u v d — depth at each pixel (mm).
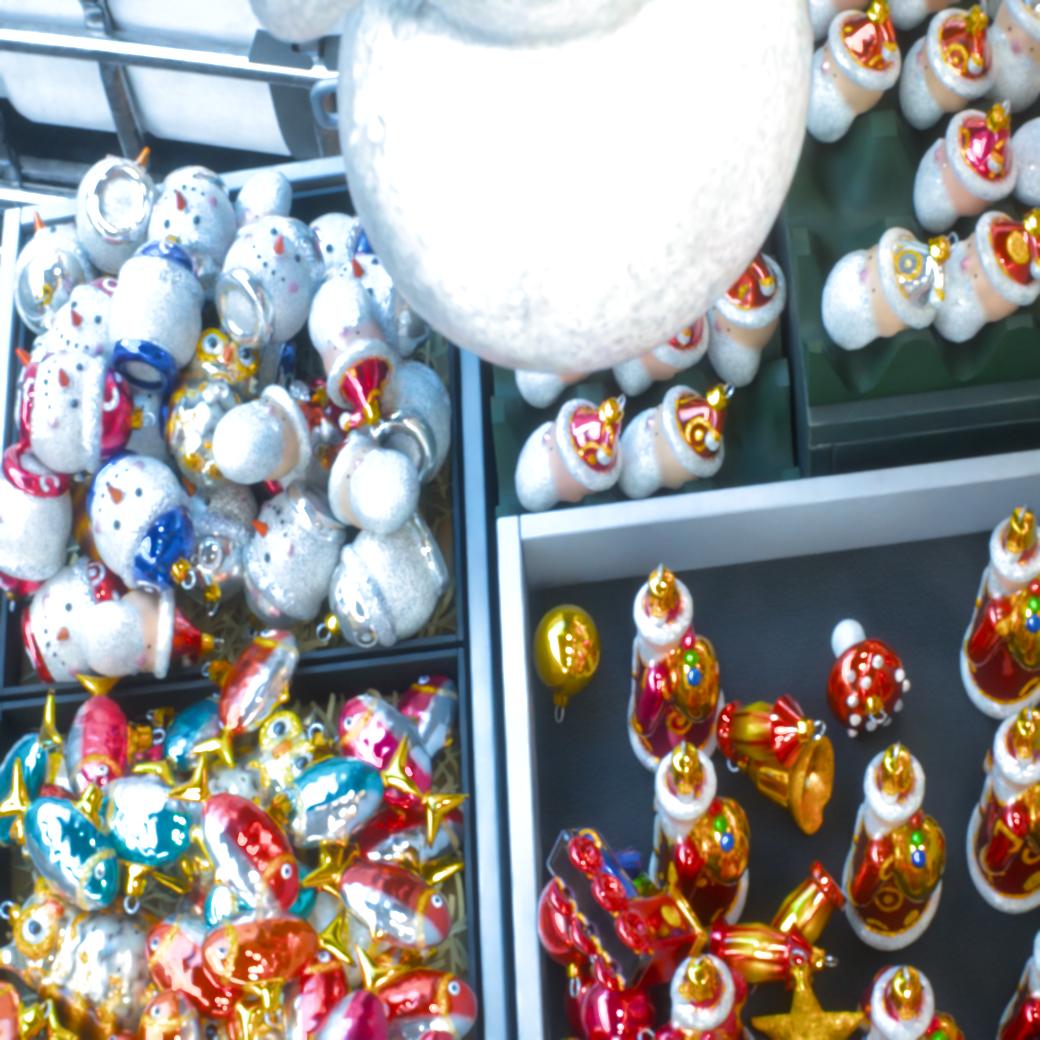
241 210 1036
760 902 834
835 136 898
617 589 895
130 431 972
